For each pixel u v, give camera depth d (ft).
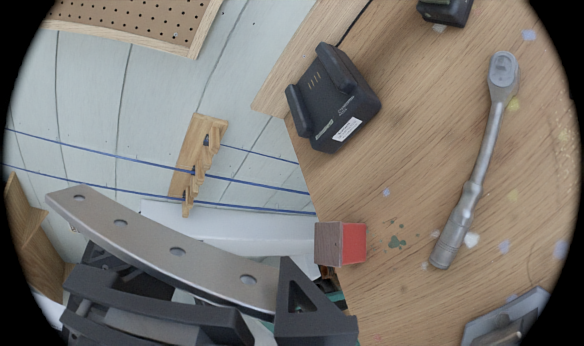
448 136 0.862
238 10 1.289
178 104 1.703
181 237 0.428
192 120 1.774
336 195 1.352
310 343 0.265
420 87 0.998
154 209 2.413
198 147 2.002
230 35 1.415
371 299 1.015
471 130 0.778
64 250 2.969
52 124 1.380
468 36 0.787
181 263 0.353
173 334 0.193
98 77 1.300
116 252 0.320
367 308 1.018
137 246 0.343
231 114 1.914
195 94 1.681
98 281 0.239
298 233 3.319
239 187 2.704
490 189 0.686
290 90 1.485
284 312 0.289
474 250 0.692
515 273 0.533
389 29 1.184
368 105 1.112
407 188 0.992
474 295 0.639
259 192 2.875
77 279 0.235
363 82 1.185
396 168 1.058
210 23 1.231
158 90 1.559
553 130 0.488
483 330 0.525
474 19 0.752
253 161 2.423
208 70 1.563
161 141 1.923
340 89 1.110
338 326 0.260
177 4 1.086
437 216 0.851
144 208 2.348
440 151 0.885
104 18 0.967
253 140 2.200
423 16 0.930
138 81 1.449
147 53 1.321
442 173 0.865
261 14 1.346
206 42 1.400
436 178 0.884
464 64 0.811
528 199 0.554
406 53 1.078
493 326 0.500
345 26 1.458
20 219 1.610
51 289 2.357
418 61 1.015
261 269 0.420
